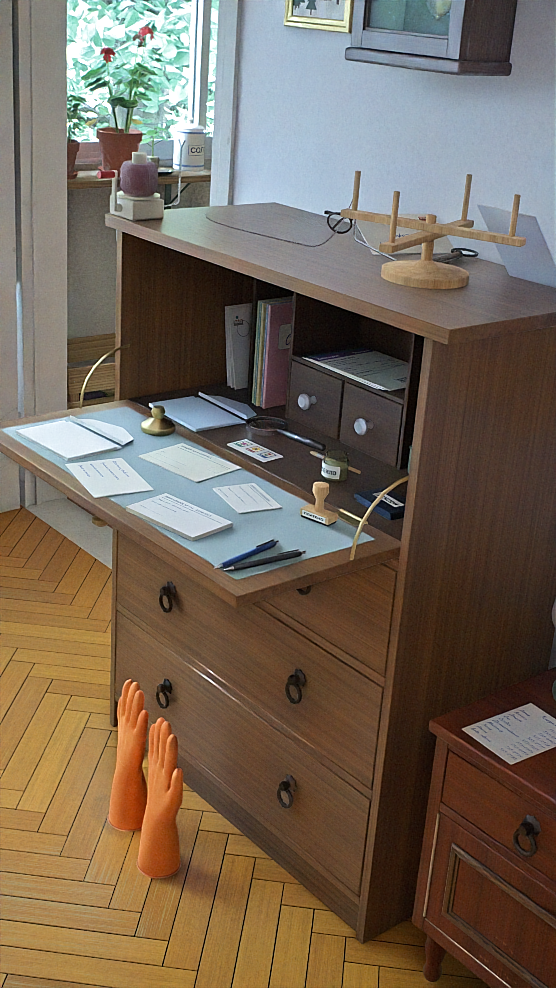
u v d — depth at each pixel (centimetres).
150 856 226.3
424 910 201.5
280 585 173.9
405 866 215.2
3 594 324.7
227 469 211.4
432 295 187.8
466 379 180.7
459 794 189.7
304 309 232.0
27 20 324.5
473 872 190.7
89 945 210.8
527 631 214.0
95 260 402.6
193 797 250.3
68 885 224.1
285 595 212.3
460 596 198.2
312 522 193.6
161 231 219.7
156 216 229.6
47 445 215.2
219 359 254.6
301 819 221.9
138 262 234.1
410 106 224.4
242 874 229.9
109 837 237.1
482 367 182.1
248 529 189.6
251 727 228.7
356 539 181.2
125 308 235.8
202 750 243.9
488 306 183.6
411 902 220.5
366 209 238.4
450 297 187.4
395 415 214.9
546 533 207.4
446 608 196.9
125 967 206.7
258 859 234.1
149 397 244.8
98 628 311.4
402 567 187.6
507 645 211.6
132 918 217.4
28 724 270.5
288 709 218.3
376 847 207.6
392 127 228.9
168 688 248.3
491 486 193.4
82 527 364.4
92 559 347.2
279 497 202.0
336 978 207.5
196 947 212.0
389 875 213.0
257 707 226.0
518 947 186.2
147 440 222.3
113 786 238.6
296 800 222.0
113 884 225.1
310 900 224.6
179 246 215.2
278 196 257.9
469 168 216.5
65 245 354.3
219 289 248.4
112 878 226.6
